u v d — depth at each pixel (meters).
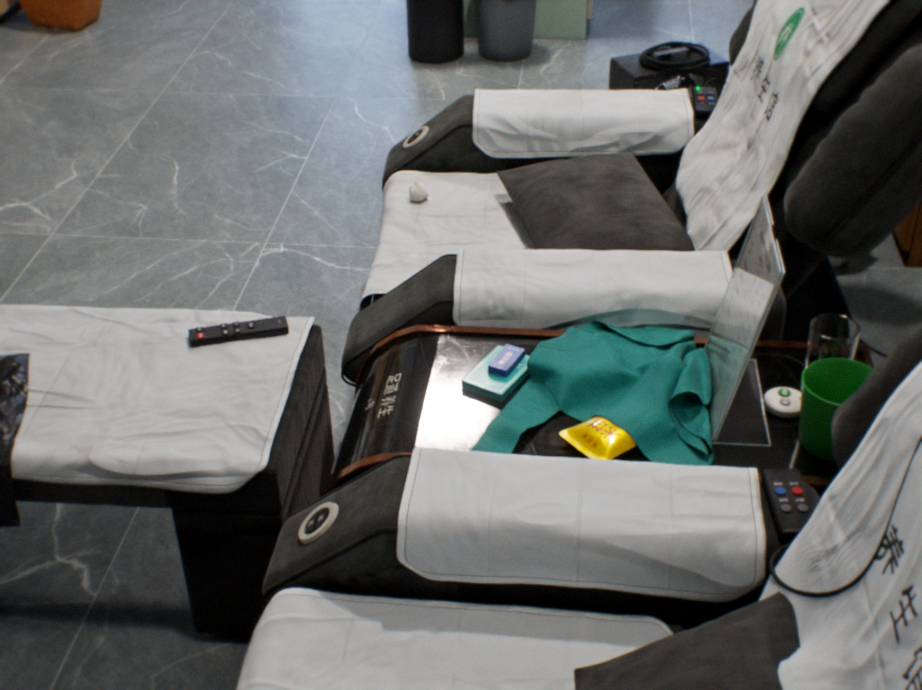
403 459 1.764
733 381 1.805
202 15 4.825
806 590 1.439
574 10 4.463
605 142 2.704
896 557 1.297
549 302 2.105
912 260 3.147
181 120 4.007
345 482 1.865
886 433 1.386
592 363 1.958
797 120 2.104
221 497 1.967
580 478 1.706
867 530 1.375
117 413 2.034
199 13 4.845
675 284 2.112
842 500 1.431
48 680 2.106
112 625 2.206
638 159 2.742
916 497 1.274
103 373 2.130
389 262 2.438
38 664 2.135
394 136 3.872
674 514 1.640
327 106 4.075
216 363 2.151
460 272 2.164
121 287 3.159
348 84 4.224
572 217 2.405
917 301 3.025
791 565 1.474
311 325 2.241
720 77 3.554
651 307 2.093
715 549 1.600
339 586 1.726
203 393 2.077
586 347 1.997
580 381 1.935
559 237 2.374
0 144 3.886
